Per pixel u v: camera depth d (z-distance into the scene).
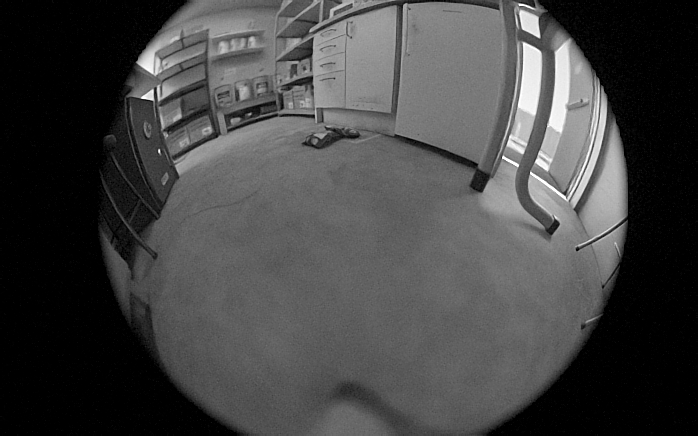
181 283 0.141
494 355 0.091
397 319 0.181
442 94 0.517
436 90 0.524
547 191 0.539
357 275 0.242
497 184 0.516
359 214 0.359
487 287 0.201
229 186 0.442
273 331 0.148
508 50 0.138
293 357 0.122
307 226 0.323
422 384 0.090
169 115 0.616
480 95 0.406
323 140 0.700
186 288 0.140
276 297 0.195
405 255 0.274
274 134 1.002
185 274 0.162
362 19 0.467
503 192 0.468
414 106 0.639
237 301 0.170
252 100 1.504
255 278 0.214
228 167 0.576
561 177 0.603
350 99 0.882
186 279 0.155
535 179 0.660
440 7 0.219
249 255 0.249
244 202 0.376
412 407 0.058
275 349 0.125
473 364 0.094
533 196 0.466
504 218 0.349
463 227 0.328
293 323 0.166
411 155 0.662
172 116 0.668
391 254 0.276
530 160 0.274
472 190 0.462
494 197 0.435
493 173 0.541
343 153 0.647
